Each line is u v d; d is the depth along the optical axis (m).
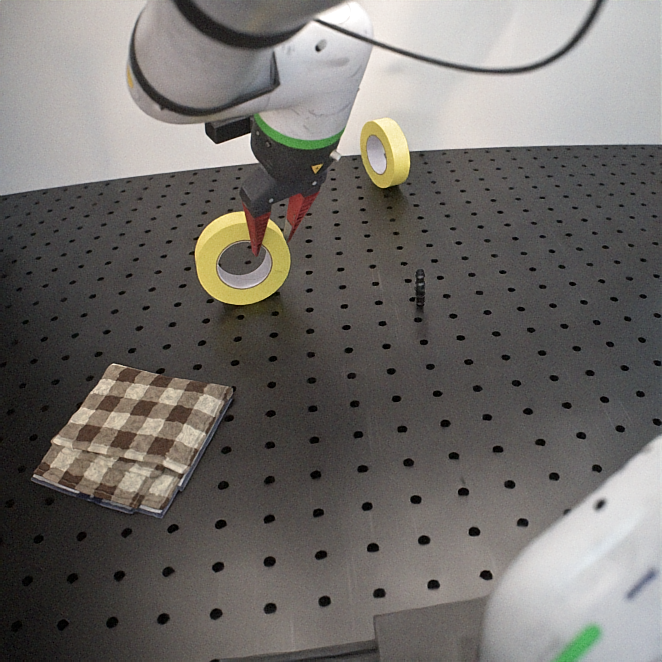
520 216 1.100
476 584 0.529
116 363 0.737
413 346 0.795
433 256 0.975
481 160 1.304
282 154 0.598
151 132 1.156
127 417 0.638
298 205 0.760
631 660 0.222
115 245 0.974
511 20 1.189
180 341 0.780
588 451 0.663
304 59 0.486
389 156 1.098
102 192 1.143
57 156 1.127
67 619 0.461
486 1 1.153
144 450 0.603
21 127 1.065
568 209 1.133
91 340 0.771
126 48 1.037
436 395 0.738
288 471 0.621
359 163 1.268
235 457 0.631
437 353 0.786
